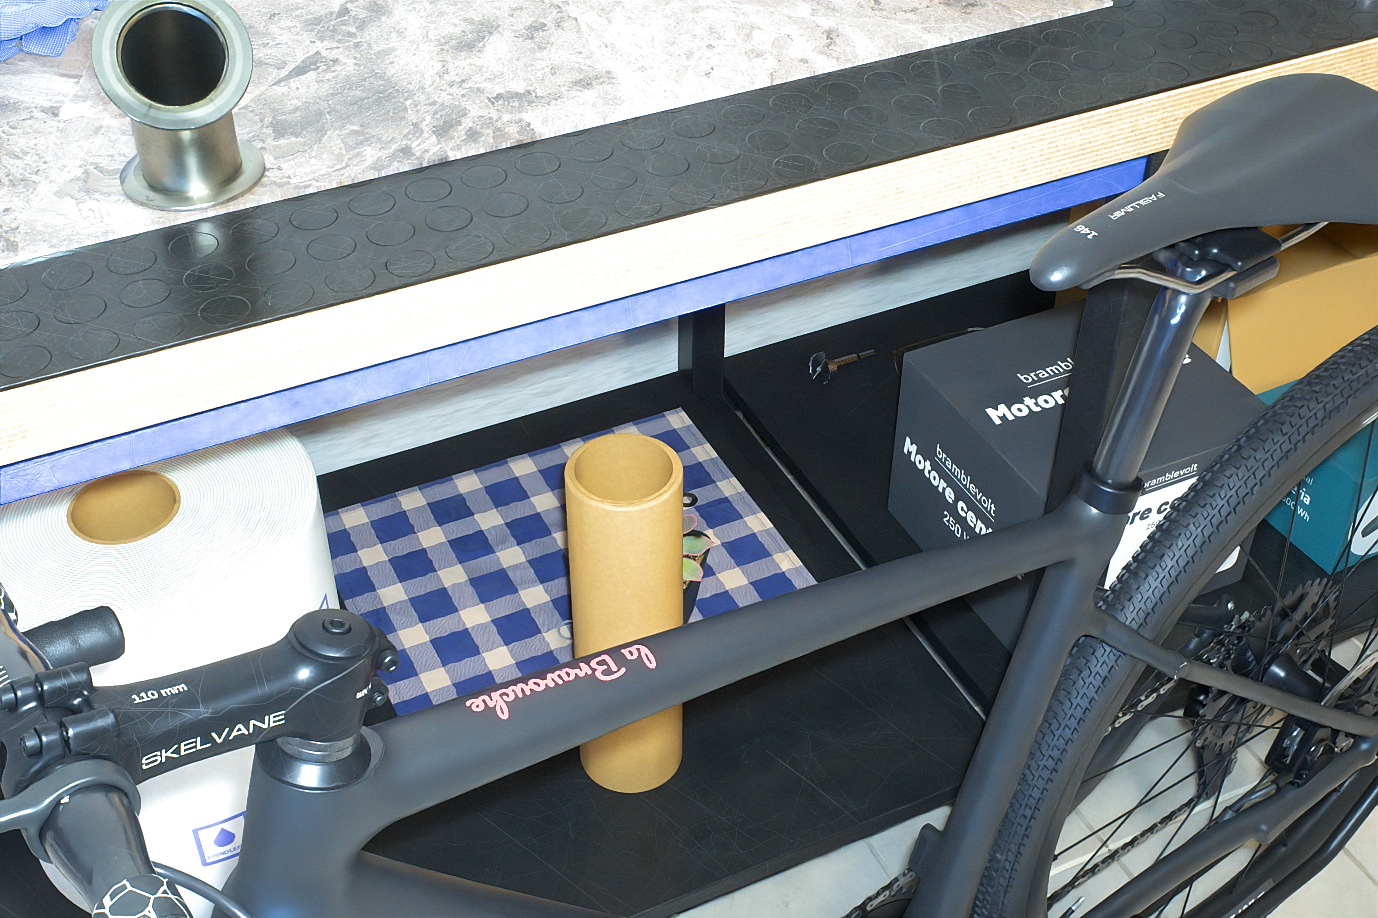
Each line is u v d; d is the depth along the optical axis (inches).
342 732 26.89
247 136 36.88
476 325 34.13
